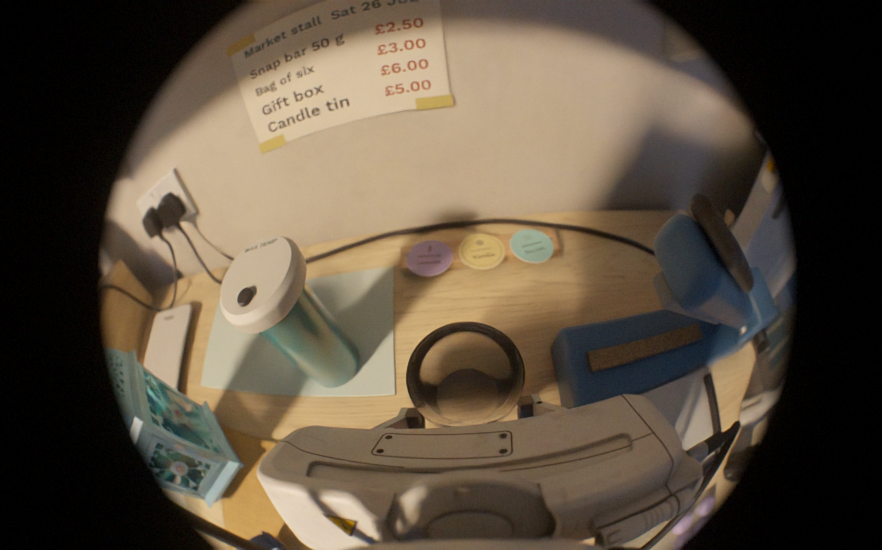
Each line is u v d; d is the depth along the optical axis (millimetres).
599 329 212
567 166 319
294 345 178
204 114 181
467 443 122
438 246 314
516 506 77
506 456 106
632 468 73
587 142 289
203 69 133
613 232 330
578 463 92
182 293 339
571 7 146
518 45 194
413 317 285
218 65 140
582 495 70
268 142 243
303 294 173
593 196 360
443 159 306
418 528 80
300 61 178
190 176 238
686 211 380
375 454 117
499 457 107
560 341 216
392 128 267
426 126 270
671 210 380
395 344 270
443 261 302
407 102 242
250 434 215
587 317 268
